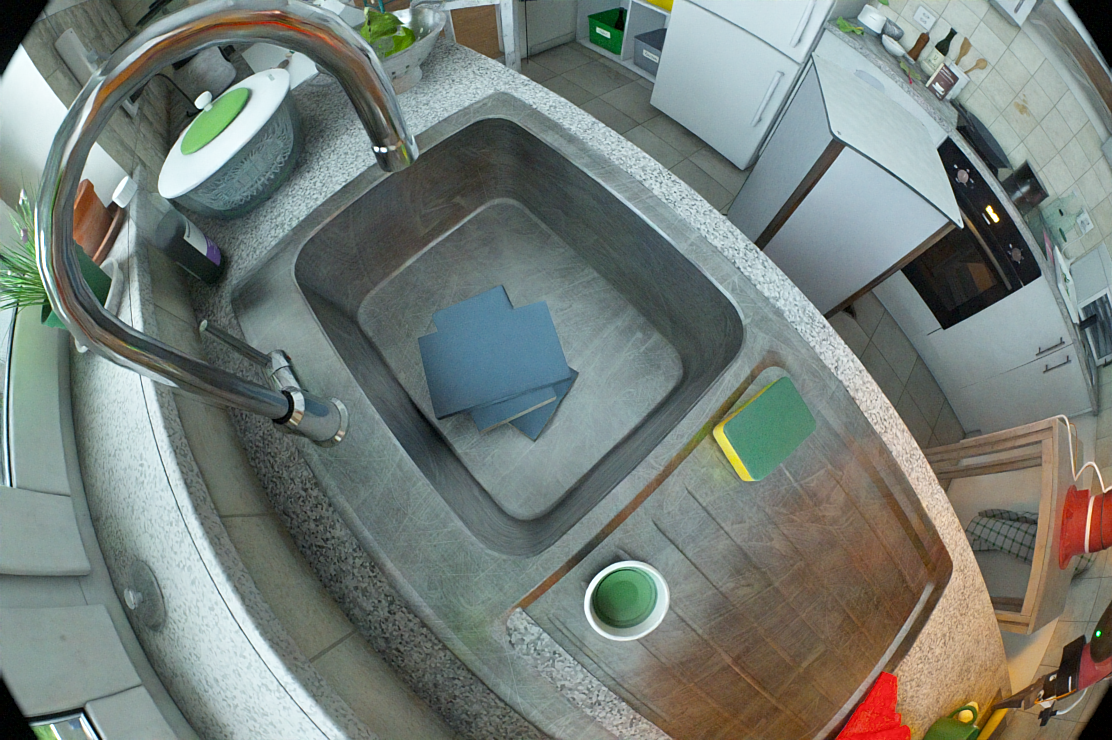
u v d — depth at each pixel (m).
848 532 0.339
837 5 0.650
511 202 0.627
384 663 0.297
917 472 0.350
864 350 1.369
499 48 1.804
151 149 0.405
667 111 1.600
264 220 0.428
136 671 0.120
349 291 0.538
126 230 0.274
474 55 0.519
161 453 0.208
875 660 0.291
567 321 0.573
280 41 0.085
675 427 0.362
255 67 0.567
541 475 0.516
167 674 0.152
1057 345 0.549
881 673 0.278
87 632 0.091
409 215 0.524
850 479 0.354
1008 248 0.634
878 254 0.770
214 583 0.187
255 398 0.231
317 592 0.300
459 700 0.291
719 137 1.491
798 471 0.357
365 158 0.451
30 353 0.136
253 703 0.161
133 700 0.092
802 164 0.726
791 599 0.319
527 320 0.507
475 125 0.474
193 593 0.181
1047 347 0.619
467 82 0.495
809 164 0.685
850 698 0.279
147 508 0.195
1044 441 0.361
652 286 0.504
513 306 0.578
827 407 0.370
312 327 0.383
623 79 1.756
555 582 0.330
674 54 1.292
